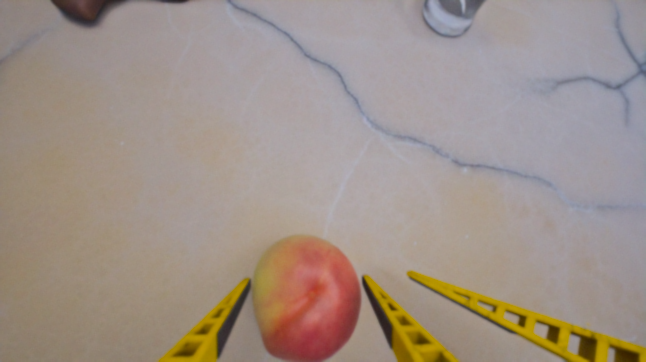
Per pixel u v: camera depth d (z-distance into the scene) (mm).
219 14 261
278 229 212
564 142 279
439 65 283
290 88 249
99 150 209
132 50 237
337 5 286
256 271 156
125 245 193
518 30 316
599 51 326
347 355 194
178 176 212
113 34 239
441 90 274
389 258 218
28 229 187
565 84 302
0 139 201
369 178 236
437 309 213
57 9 238
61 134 208
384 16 291
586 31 333
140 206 202
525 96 289
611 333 228
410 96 267
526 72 299
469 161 255
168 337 182
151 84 231
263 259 157
